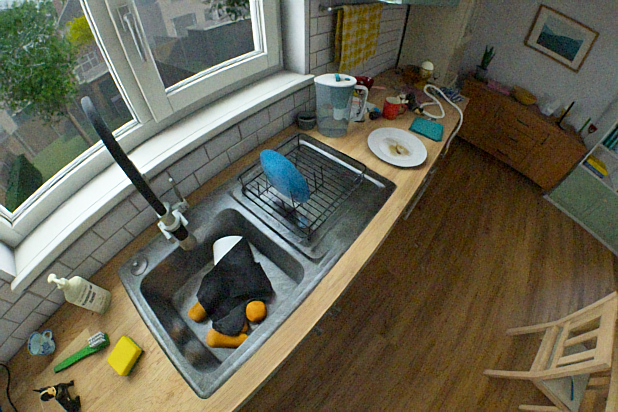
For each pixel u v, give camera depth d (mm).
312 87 984
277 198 782
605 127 1091
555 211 1800
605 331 453
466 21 1002
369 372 1152
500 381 1005
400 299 1413
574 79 1217
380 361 1187
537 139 1586
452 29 1093
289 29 782
